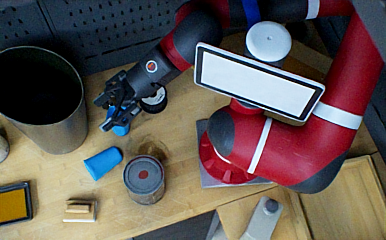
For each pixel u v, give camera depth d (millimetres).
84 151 1386
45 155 1377
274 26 830
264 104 988
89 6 1183
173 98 1461
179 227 1528
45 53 1184
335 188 1351
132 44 1406
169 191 1349
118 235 1297
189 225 1559
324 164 982
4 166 1360
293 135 1001
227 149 1018
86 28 1260
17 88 1282
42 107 1340
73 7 1166
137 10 1264
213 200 1344
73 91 1312
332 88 973
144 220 1315
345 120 967
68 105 1326
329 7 1086
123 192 1343
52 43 1269
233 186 1362
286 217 1333
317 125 990
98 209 1323
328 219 1317
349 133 979
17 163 1365
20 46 1171
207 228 1761
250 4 1067
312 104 914
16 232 1291
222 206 1338
